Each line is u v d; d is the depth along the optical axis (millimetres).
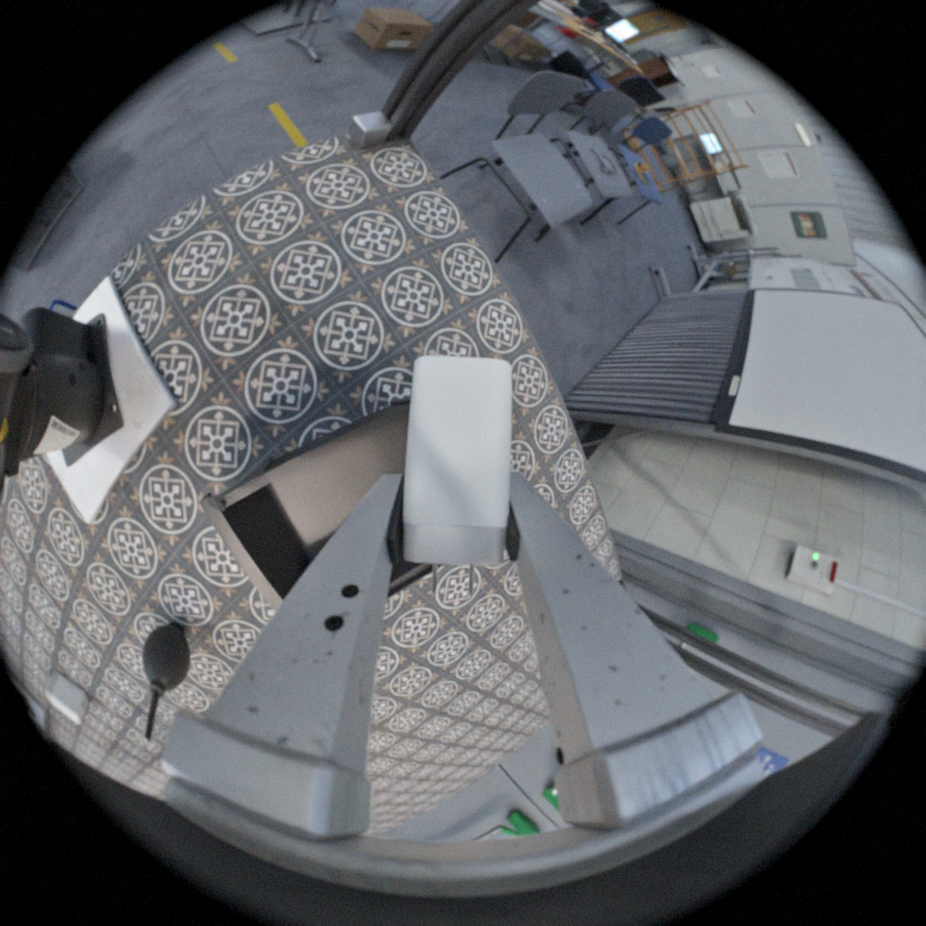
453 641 323
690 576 793
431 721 340
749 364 869
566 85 374
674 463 1190
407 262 213
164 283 116
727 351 1030
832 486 554
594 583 52
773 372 750
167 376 138
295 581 191
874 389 319
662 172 1998
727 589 666
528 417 311
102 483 110
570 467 362
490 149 1021
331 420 213
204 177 462
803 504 630
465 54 65
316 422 207
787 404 626
